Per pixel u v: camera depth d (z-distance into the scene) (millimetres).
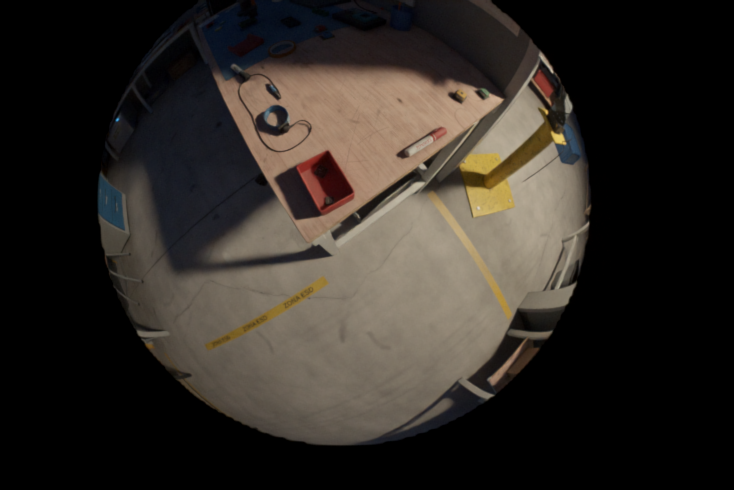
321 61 542
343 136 465
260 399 849
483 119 693
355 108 487
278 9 699
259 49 577
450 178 1274
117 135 1176
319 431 740
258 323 1037
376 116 480
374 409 844
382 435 694
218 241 1172
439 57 561
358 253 1156
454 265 1124
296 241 1176
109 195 864
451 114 487
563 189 1252
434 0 441
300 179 438
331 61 541
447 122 479
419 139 463
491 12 276
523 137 1391
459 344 974
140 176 1321
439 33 575
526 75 373
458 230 1180
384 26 614
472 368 896
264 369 944
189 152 1357
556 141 519
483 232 1173
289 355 984
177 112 1501
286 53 547
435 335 1007
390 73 526
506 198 1220
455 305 1055
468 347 959
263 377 922
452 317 1034
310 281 1115
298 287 1105
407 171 442
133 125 1462
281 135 468
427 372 928
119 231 955
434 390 869
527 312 883
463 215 1206
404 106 490
